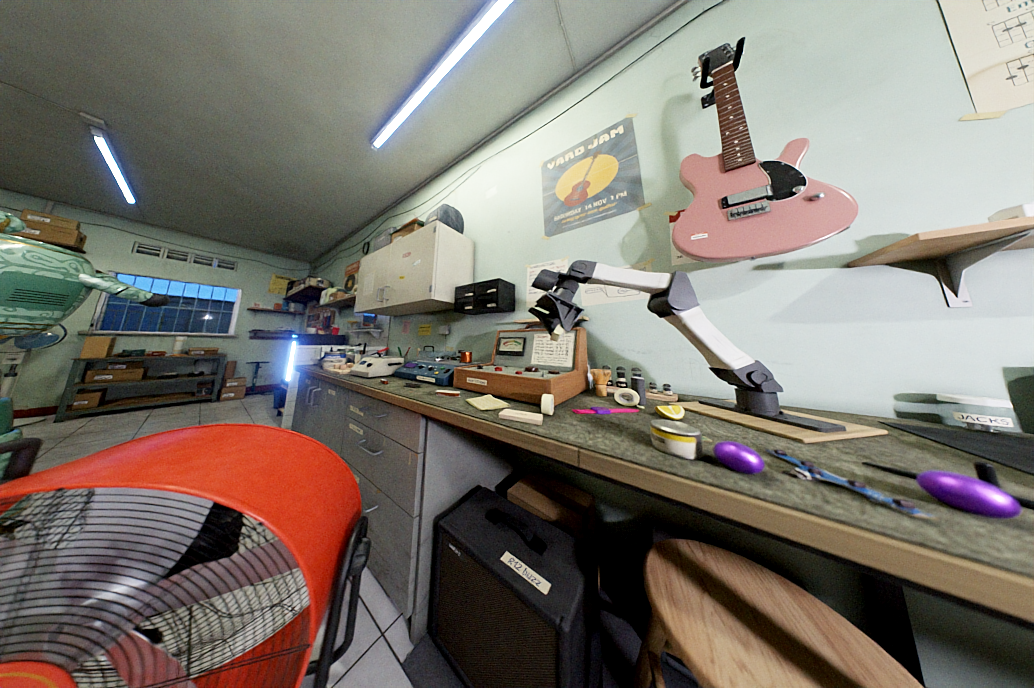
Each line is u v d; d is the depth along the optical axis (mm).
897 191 533
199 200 2178
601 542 743
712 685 271
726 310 680
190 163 1721
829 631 321
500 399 609
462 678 478
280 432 512
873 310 529
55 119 1388
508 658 427
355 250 2676
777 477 262
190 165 1741
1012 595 152
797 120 647
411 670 502
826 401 551
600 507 804
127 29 979
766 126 685
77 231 2176
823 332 568
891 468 274
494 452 858
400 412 684
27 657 323
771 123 679
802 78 653
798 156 549
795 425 413
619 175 929
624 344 831
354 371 983
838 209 500
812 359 572
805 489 241
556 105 1178
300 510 381
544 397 482
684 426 335
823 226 509
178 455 371
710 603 355
